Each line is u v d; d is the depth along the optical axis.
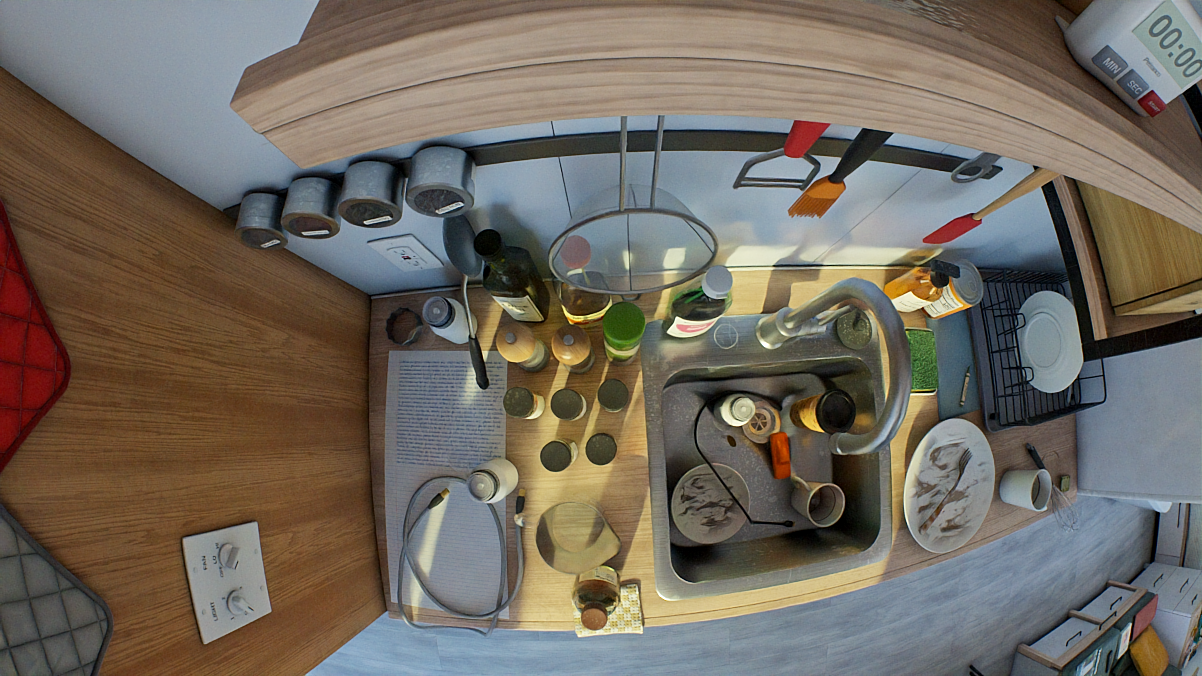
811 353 0.679
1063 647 1.107
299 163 0.081
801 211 0.363
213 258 0.334
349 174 0.318
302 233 0.358
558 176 0.405
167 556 0.231
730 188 0.443
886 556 0.622
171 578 0.227
